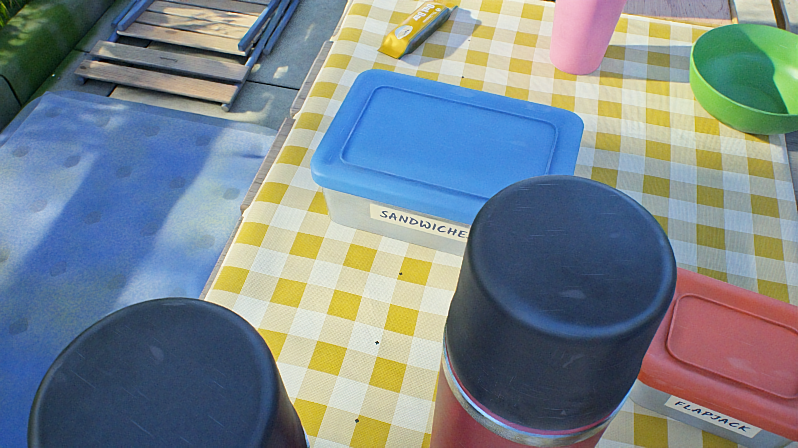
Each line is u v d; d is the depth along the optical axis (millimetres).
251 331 226
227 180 1525
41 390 210
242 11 2057
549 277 238
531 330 231
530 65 769
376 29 804
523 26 812
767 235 621
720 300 504
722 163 678
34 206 1473
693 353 476
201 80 1839
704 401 458
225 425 203
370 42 788
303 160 668
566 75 759
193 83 1831
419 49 783
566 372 243
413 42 764
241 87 1861
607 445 498
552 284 237
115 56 1894
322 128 697
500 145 586
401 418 509
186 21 2005
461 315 269
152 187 1508
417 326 558
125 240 1416
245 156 1574
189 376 213
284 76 1910
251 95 1858
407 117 606
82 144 1587
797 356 476
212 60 1886
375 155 577
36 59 1844
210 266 1380
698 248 612
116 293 1338
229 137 1609
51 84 1873
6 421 1172
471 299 253
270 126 1784
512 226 252
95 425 203
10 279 1352
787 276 594
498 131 597
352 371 532
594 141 695
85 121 1635
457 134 594
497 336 246
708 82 737
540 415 269
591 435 289
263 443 205
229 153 1576
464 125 601
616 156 682
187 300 232
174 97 1848
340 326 556
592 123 711
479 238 250
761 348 479
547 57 778
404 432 502
